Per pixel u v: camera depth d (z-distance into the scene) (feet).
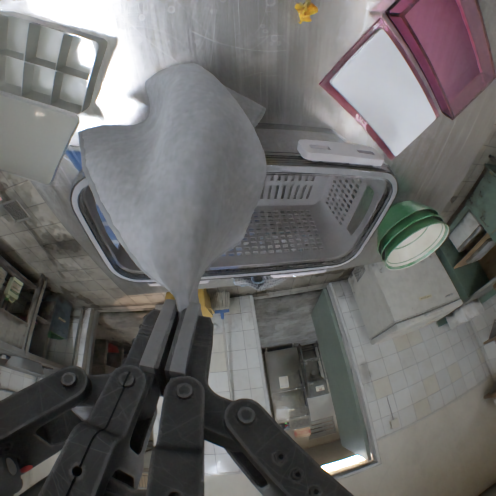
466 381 5.210
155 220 0.336
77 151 0.751
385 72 0.638
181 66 0.519
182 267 0.305
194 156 0.350
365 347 6.718
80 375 0.169
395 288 5.825
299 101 0.757
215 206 0.370
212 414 0.182
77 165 0.799
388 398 5.517
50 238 4.596
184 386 0.186
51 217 4.109
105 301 7.500
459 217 5.833
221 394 6.067
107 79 0.580
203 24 0.510
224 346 6.711
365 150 0.574
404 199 1.253
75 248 5.037
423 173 1.091
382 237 1.199
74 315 7.618
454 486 3.087
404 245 1.362
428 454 4.015
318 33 0.557
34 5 0.307
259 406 0.183
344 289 8.168
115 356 12.520
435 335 6.577
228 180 0.432
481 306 5.565
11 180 3.122
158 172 0.368
